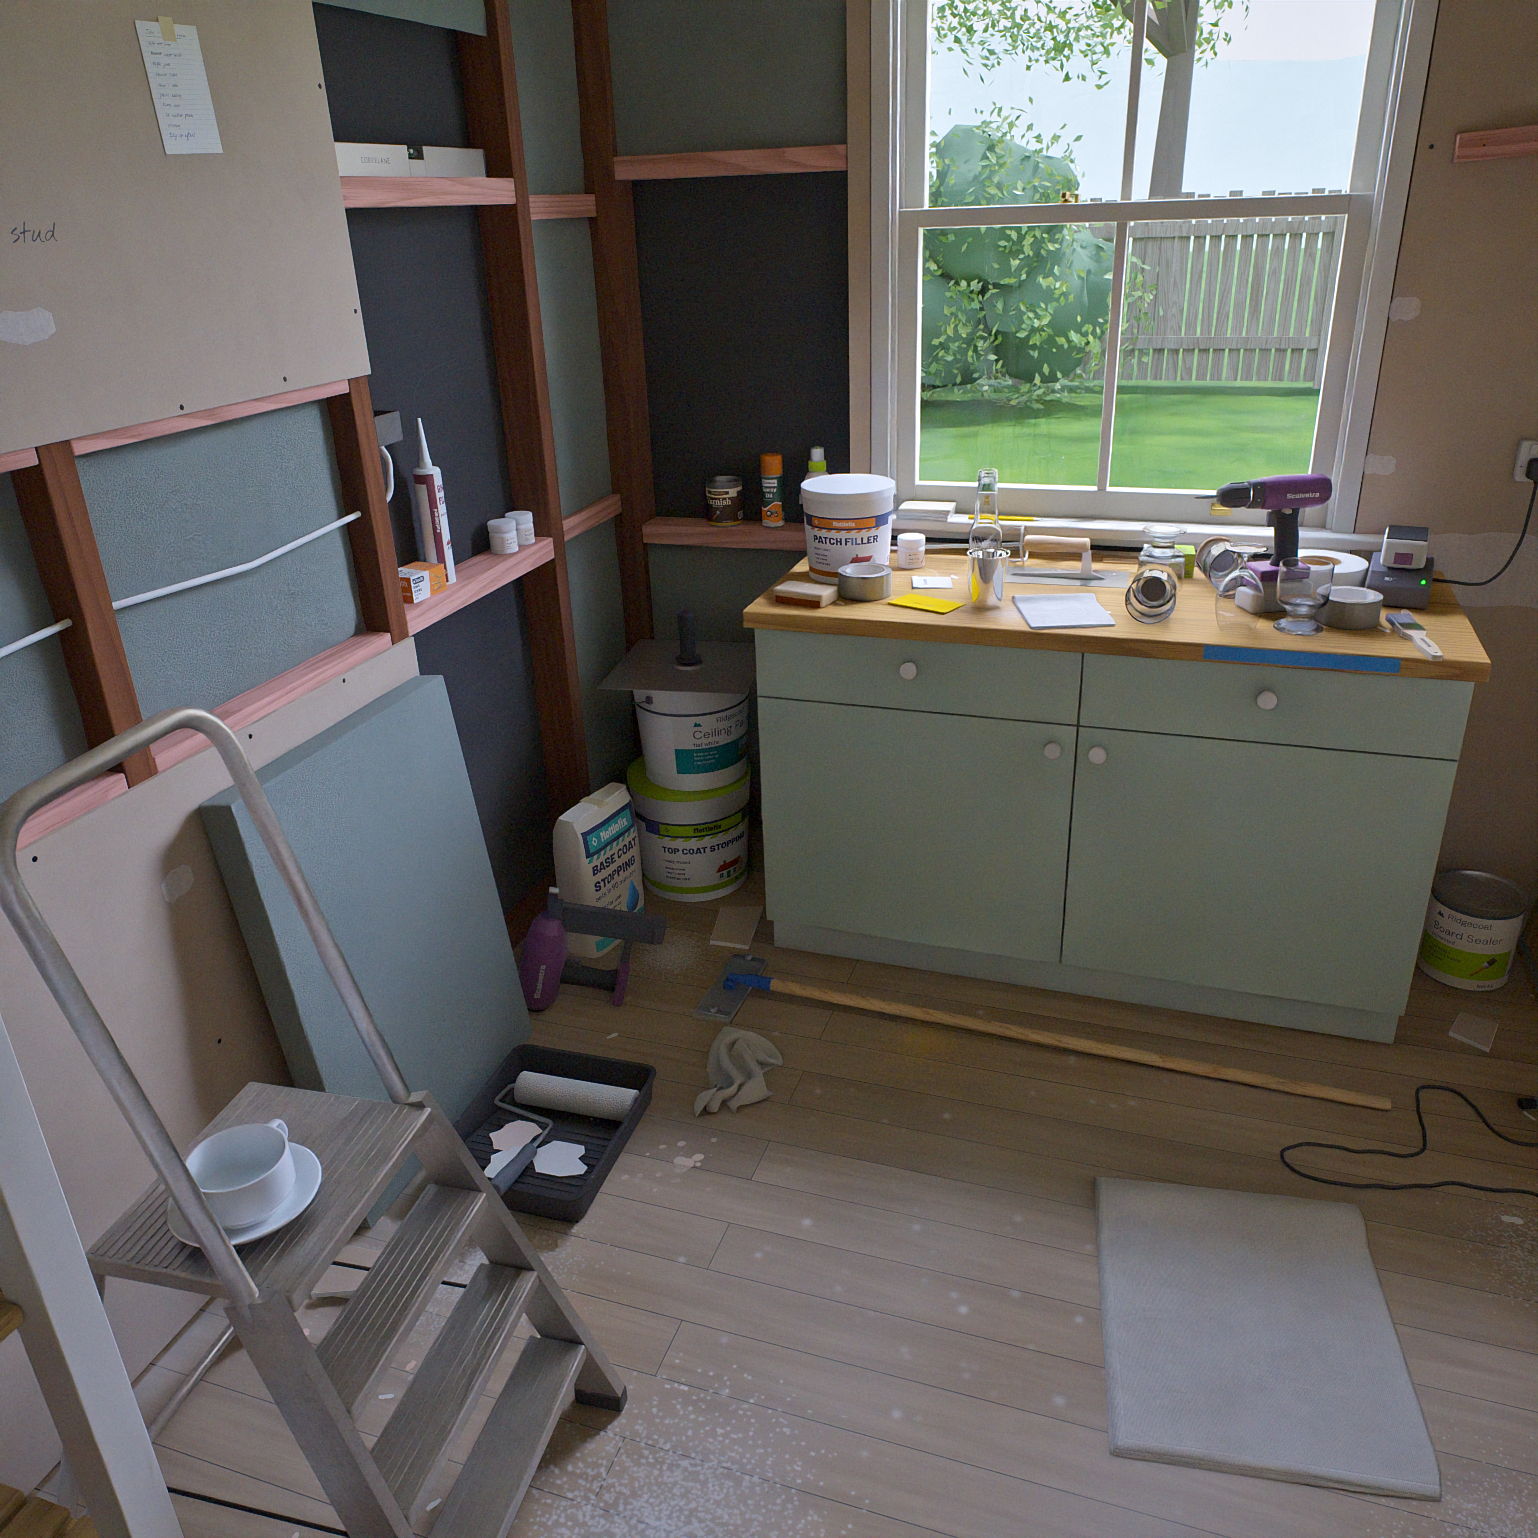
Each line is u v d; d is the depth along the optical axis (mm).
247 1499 1594
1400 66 2129
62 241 1457
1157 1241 1925
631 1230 1990
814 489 2426
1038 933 2444
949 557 2630
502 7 2275
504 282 2463
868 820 2467
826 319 2704
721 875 2913
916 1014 2440
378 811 2010
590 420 2784
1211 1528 1515
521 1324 1830
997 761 2325
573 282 2644
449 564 2337
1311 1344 1743
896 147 2440
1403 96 2133
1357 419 2354
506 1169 1994
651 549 2992
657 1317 1833
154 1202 1347
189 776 1732
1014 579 2458
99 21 1473
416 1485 1318
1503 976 2486
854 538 2422
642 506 2946
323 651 2067
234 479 1818
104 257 1513
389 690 2148
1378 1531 1504
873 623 2260
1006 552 2285
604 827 2651
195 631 1782
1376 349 2298
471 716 2591
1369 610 2099
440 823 2165
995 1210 2002
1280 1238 1919
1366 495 2403
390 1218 2033
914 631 2240
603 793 2709
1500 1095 2210
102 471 1601
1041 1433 1639
